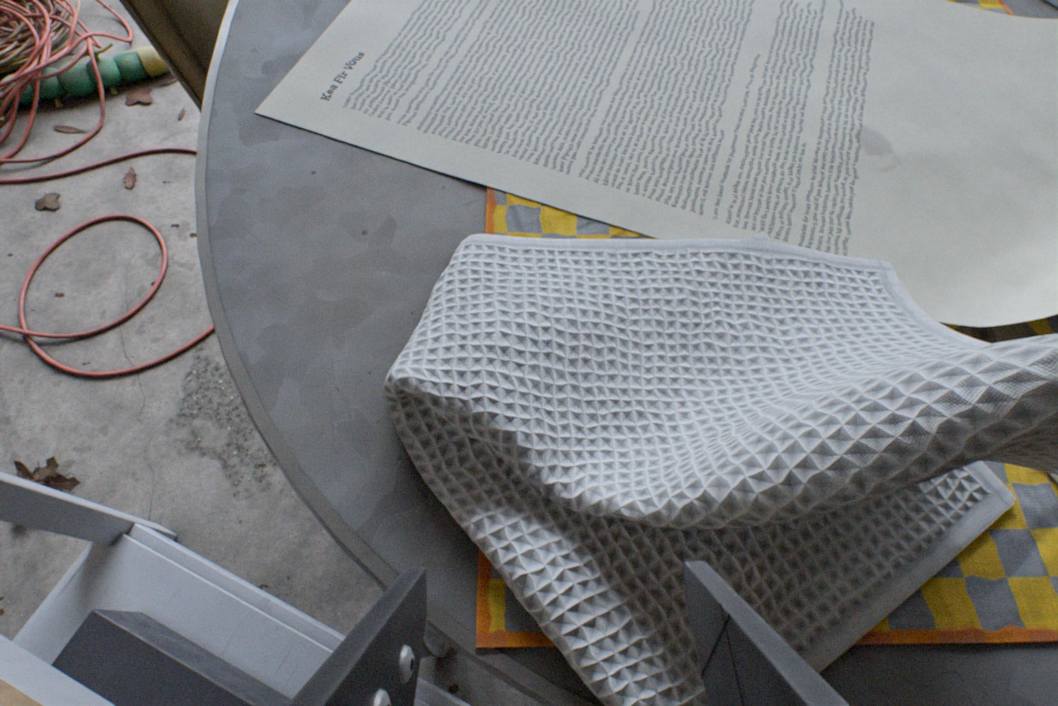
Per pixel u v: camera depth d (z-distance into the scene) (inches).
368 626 3.44
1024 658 7.71
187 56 19.58
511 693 32.80
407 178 11.08
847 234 10.93
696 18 13.88
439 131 11.68
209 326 42.67
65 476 36.20
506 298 9.07
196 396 40.05
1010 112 12.88
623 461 7.98
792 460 5.94
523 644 7.40
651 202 11.02
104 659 23.97
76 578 28.89
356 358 9.22
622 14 13.76
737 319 9.55
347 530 7.96
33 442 37.90
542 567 7.43
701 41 13.49
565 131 11.77
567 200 10.96
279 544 35.82
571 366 8.68
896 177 11.71
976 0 15.00
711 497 6.47
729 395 8.65
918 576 7.99
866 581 7.92
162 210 47.44
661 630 7.31
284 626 28.44
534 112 11.99
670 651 7.20
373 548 7.89
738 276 9.99
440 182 11.08
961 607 7.91
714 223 10.88
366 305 9.70
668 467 7.55
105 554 29.49
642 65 12.92
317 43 12.76
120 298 43.34
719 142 11.87
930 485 8.60
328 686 2.70
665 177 11.34
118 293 43.53
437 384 7.91
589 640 7.08
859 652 7.63
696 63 13.09
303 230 10.36
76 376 40.23
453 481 8.07
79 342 41.45
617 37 13.35
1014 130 12.59
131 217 46.56
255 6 13.28
